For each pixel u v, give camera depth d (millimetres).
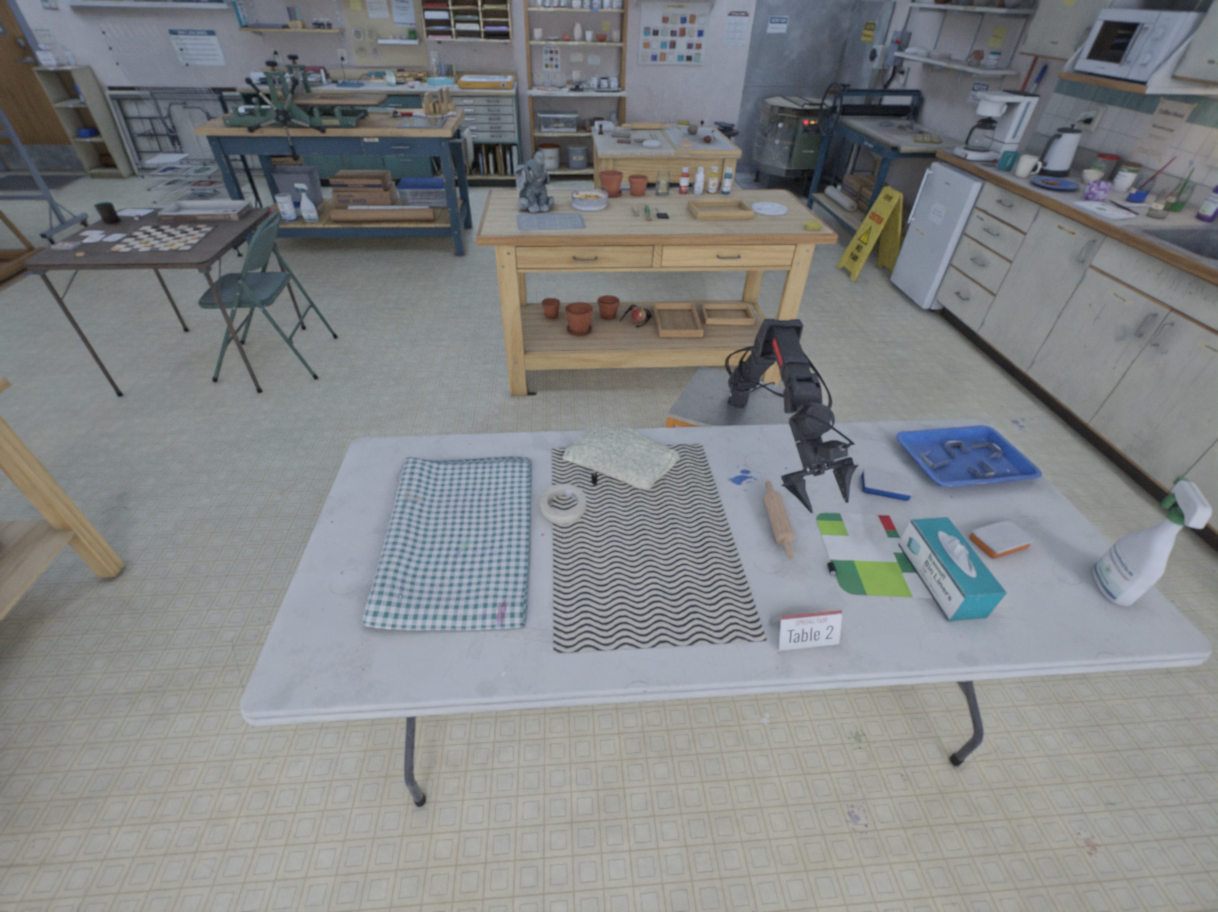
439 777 1553
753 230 2509
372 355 3271
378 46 5584
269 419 2783
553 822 1475
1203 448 2200
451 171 4061
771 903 1354
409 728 1424
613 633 1083
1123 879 1404
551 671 1022
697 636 1081
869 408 2956
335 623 1089
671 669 1029
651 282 4144
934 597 1152
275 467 2513
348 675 1008
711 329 3070
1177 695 1776
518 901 1347
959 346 3489
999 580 1199
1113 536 2291
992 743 1652
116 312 3619
